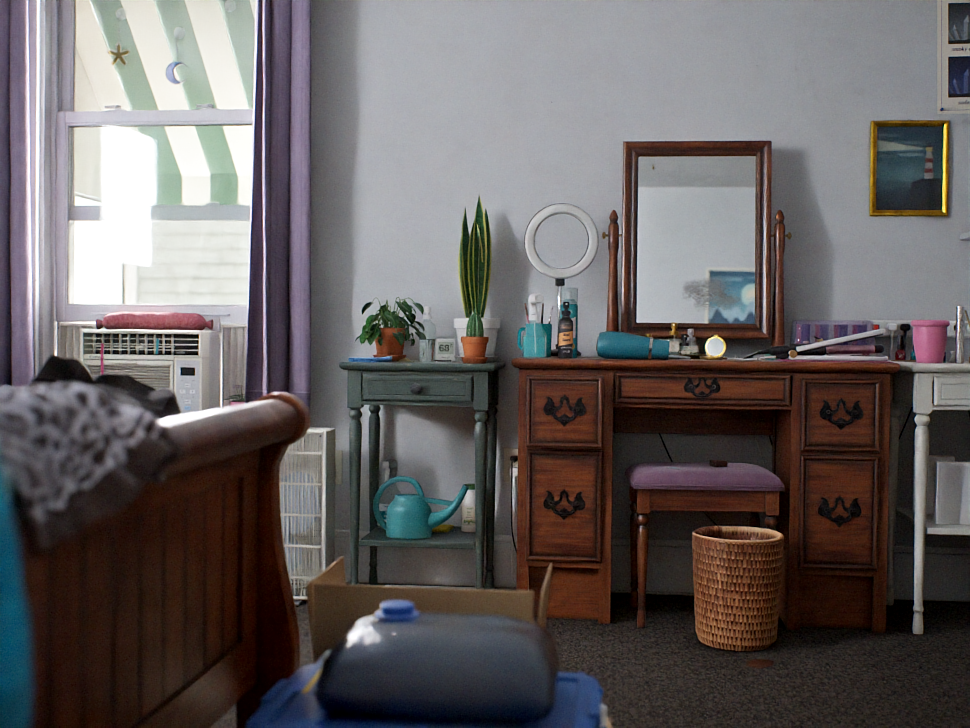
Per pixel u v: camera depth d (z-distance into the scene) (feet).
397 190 13.101
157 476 4.705
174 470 5.478
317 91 13.172
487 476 12.840
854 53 12.552
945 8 12.439
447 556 13.071
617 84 12.822
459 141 13.017
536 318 11.427
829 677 9.654
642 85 12.794
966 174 12.457
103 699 5.322
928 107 12.483
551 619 11.556
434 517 12.172
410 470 13.154
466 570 13.052
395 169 13.098
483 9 12.958
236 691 7.122
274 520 7.517
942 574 12.515
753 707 8.853
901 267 12.549
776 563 10.430
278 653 7.524
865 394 11.053
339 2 13.124
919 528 11.070
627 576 12.867
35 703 4.692
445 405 11.909
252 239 12.966
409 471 13.155
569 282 12.923
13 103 12.968
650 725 8.423
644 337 11.363
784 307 12.686
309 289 12.707
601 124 12.850
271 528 7.511
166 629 6.067
